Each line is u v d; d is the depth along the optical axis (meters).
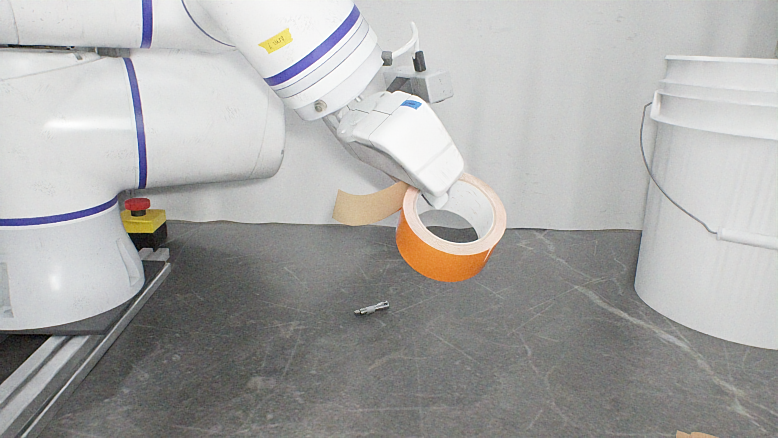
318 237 1.024
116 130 0.584
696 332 0.731
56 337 0.577
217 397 0.556
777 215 0.646
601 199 1.120
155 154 0.614
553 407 0.563
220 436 0.502
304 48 0.414
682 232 0.729
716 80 0.660
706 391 0.602
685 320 0.744
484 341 0.685
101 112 0.575
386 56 0.458
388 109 0.448
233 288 0.800
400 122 0.425
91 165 0.587
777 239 0.642
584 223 1.132
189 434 0.502
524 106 1.050
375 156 0.510
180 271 0.850
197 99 0.625
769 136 0.626
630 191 1.128
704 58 0.666
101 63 0.596
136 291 0.669
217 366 0.608
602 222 1.138
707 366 0.651
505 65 1.027
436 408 0.554
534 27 1.007
